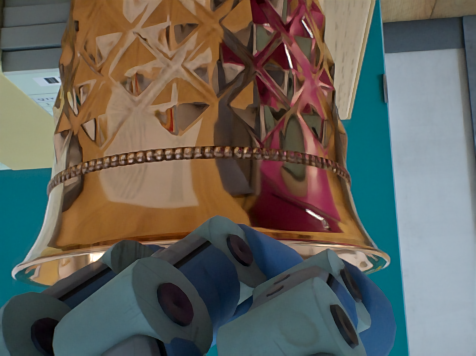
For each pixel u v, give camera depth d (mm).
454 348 2073
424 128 2196
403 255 2128
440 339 2080
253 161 188
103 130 194
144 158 188
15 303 106
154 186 185
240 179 186
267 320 88
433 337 2082
